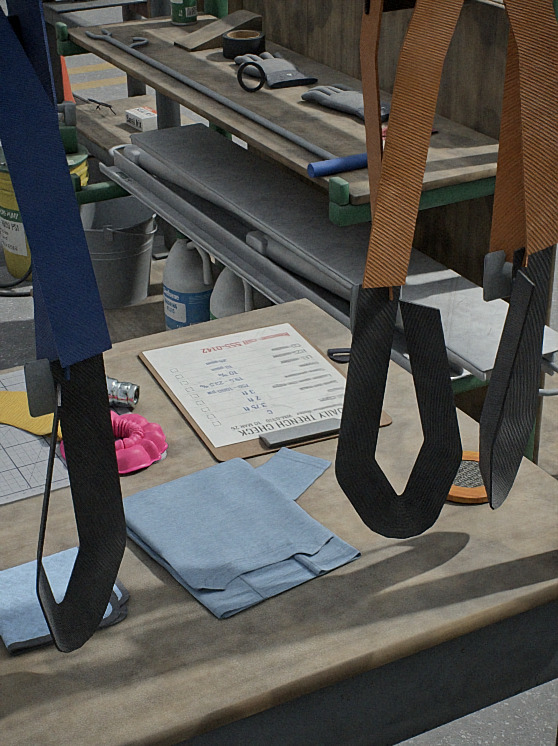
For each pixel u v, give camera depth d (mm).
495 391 1287
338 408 1643
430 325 1197
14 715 1169
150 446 1538
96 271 3684
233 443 1571
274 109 2739
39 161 974
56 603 1177
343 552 1370
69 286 1030
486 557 1368
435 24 1091
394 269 1178
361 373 1236
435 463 1293
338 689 1276
